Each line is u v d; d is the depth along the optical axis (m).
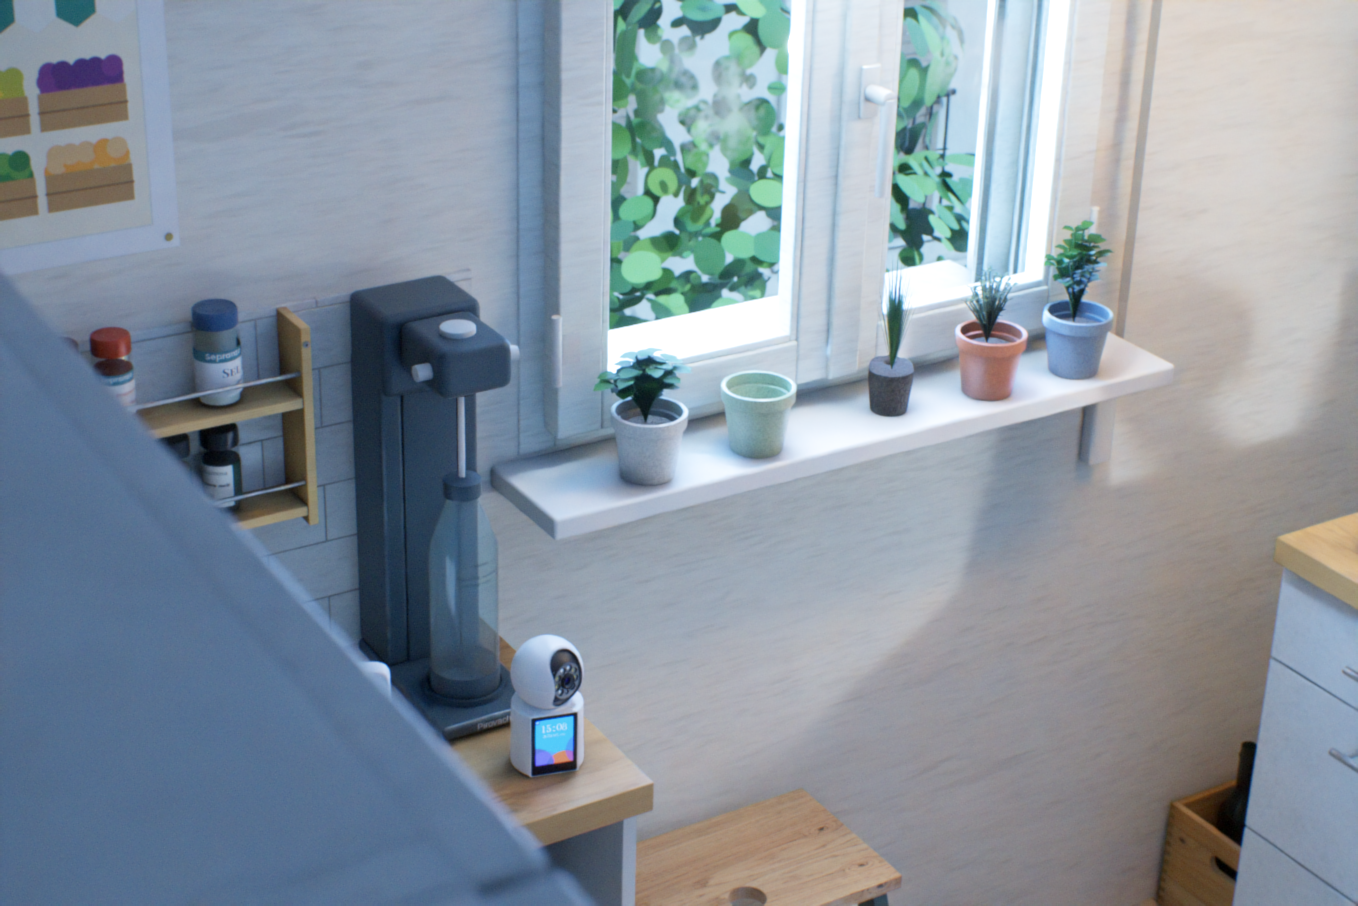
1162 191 3.329
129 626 0.511
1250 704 3.891
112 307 2.550
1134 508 3.554
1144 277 3.376
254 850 0.437
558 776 2.622
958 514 3.359
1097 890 3.864
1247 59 3.319
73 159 2.462
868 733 3.433
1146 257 3.363
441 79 2.656
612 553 3.050
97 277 2.528
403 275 2.727
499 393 2.861
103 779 0.457
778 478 2.922
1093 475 3.478
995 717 3.567
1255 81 3.344
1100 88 3.129
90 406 0.620
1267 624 3.834
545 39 2.695
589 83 2.707
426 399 2.669
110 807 0.448
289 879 0.429
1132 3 3.164
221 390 2.572
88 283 2.525
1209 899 3.818
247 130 2.555
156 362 2.593
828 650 3.325
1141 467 3.527
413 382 2.633
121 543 0.546
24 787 0.454
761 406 2.880
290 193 2.611
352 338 2.672
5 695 0.484
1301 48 3.368
